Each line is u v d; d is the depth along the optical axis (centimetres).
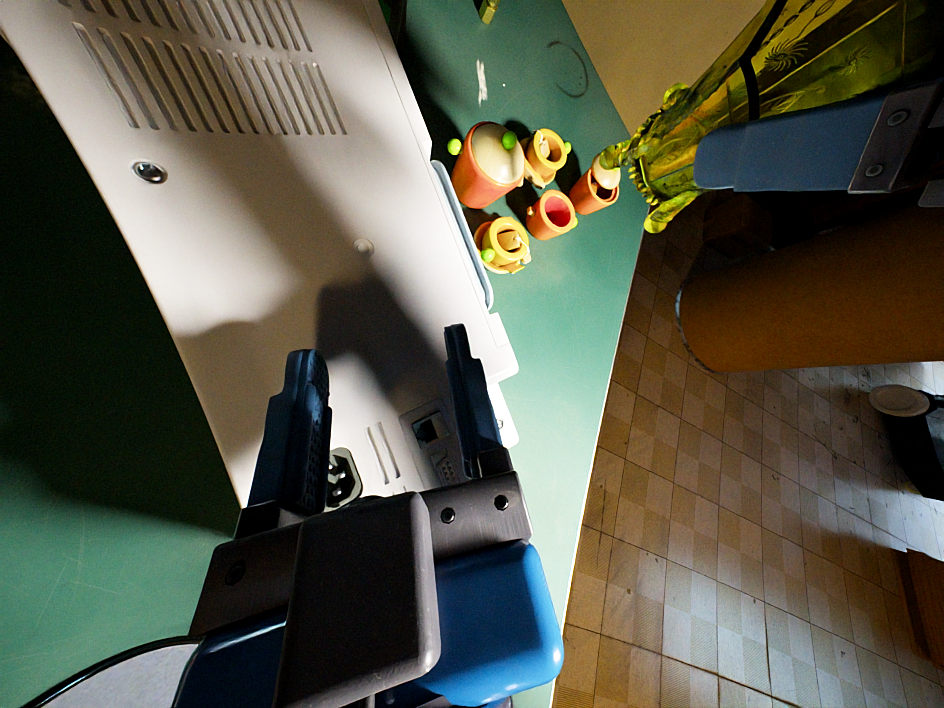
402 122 25.2
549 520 40.6
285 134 21.4
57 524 24.9
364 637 8.1
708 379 190.3
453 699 9.2
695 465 173.4
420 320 23.2
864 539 220.3
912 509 248.9
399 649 8.0
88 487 25.5
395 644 8.0
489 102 47.5
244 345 18.6
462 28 47.4
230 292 18.8
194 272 18.3
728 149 18.7
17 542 24.2
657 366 174.6
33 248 26.5
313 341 20.1
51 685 24.2
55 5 18.3
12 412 24.9
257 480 13.2
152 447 27.0
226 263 18.9
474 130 36.9
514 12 52.3
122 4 19.3
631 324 171.7
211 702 9.3
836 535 210.2
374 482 20.2
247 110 21.0
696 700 147.0
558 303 47.0
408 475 21.1
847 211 256.3
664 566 152.9
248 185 20.1
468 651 9.5
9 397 25.0
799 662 176.3
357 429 20.3
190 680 9.6
